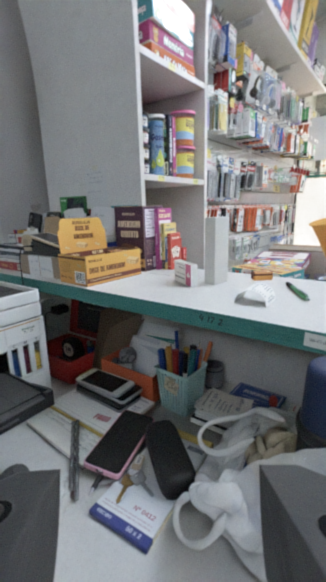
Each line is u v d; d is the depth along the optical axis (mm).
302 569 62
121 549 470
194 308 566
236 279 782
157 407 790
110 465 585
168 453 568
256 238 2586
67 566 458
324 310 538
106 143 1044
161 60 1005
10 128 1290
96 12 961
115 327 889
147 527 488
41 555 73
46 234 927
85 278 740
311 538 61
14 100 1292
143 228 876
